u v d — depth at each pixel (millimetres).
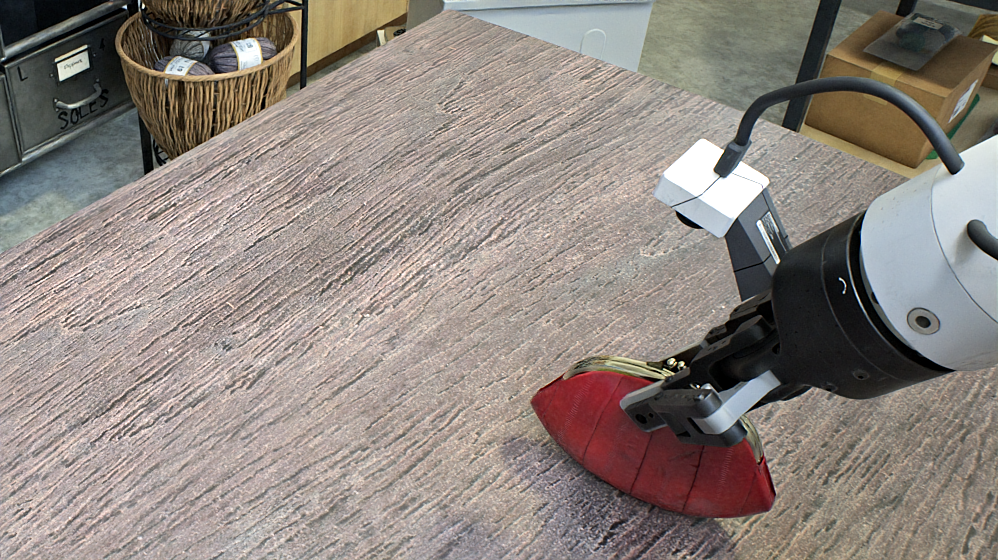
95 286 778
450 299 732
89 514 610
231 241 807
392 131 913
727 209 432
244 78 1915
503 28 1047
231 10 1870
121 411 673
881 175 802
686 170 447
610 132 881
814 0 2948
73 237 830
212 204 849
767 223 440
